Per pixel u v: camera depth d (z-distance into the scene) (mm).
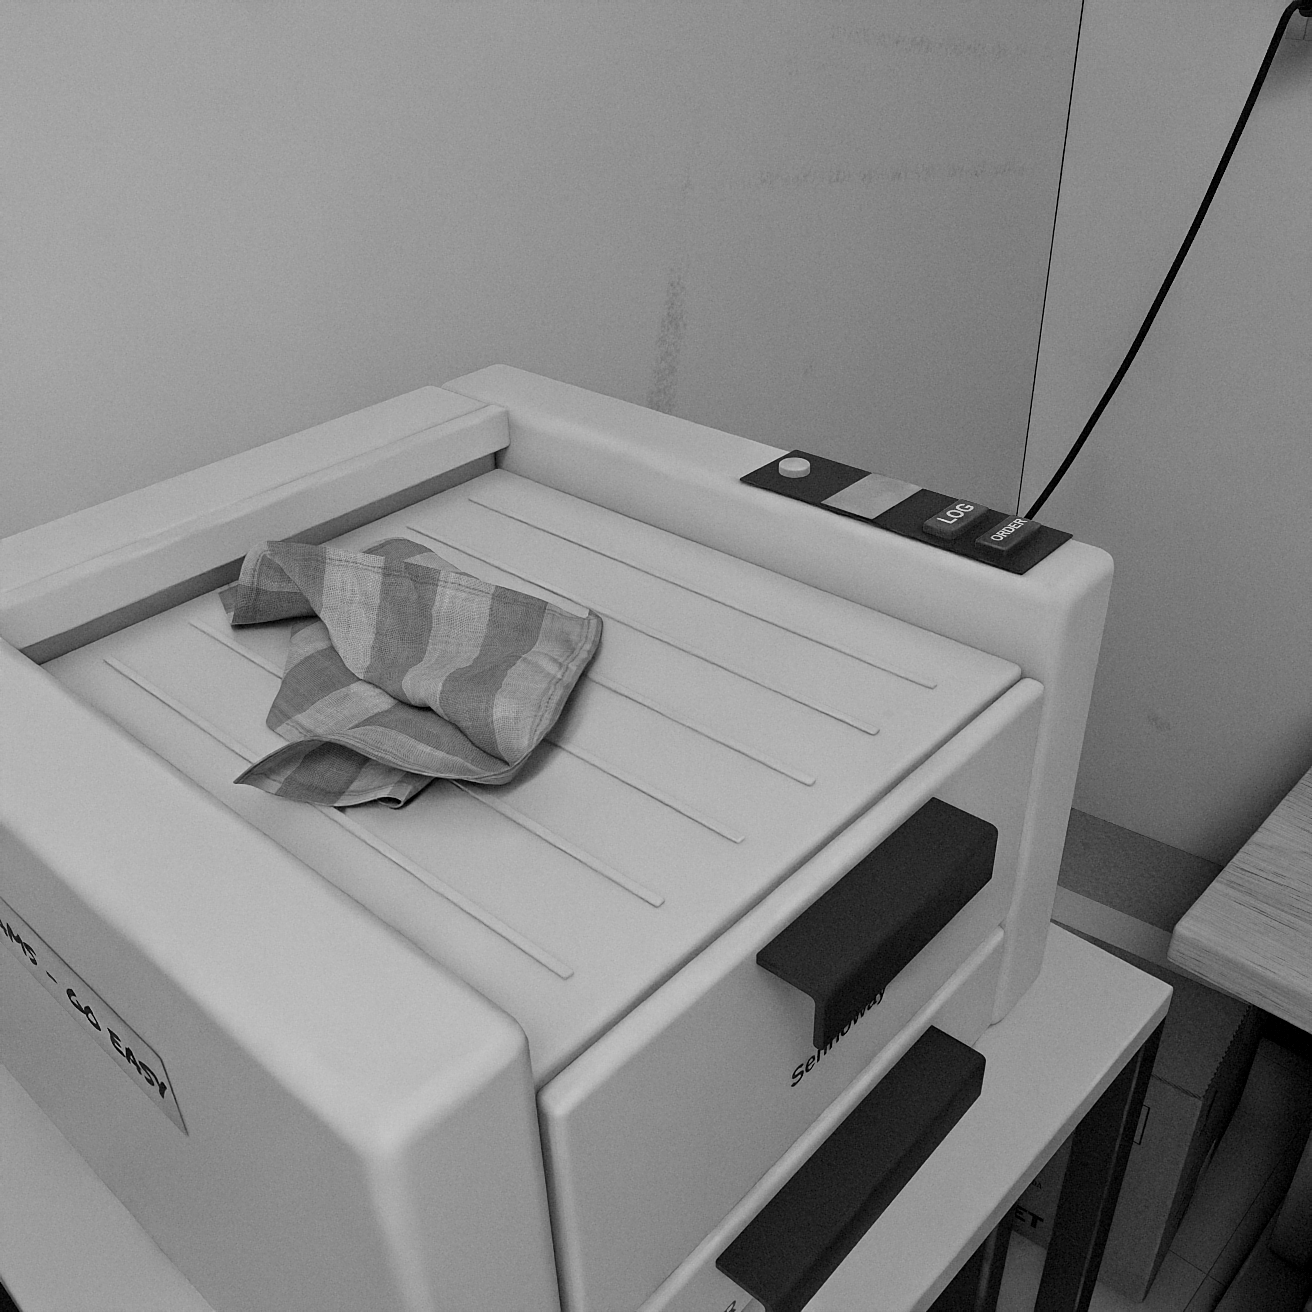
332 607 507
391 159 725
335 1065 302
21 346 616
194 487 584
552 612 534
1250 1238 1298
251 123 659
